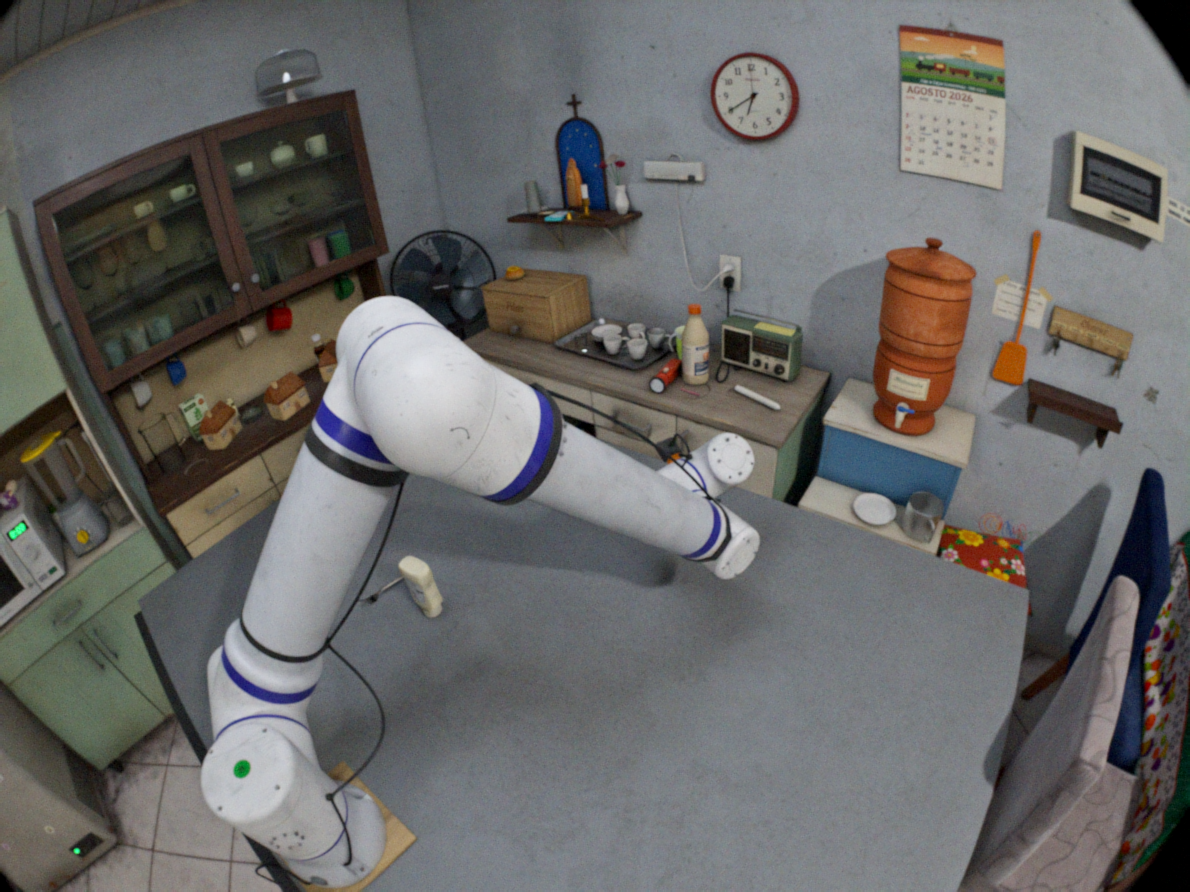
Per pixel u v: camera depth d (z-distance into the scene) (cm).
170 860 116.8
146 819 128.4
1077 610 130.3
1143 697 80.2
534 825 74.1
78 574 123.7
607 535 128.1
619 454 67.3
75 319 113.6
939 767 68.7
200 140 126.0
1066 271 97.1
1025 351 114.3
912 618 95.0
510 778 81.5
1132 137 64.3
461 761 84.7
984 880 65.9
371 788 80.5
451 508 142.7
